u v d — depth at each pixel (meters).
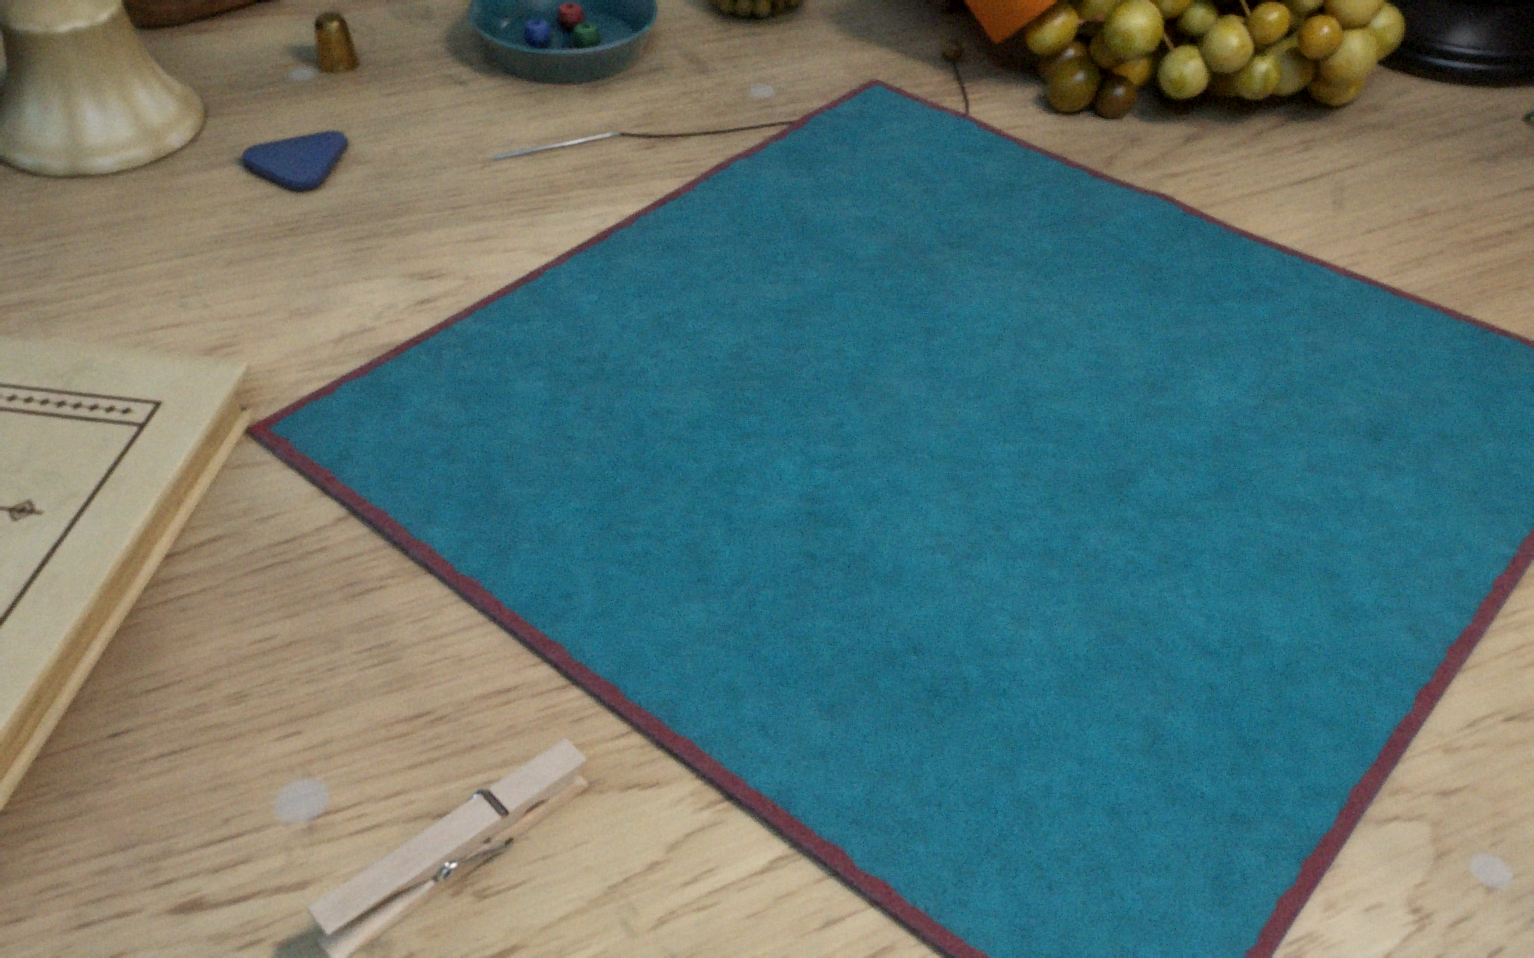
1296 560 0.432
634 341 0.504
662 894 0.346
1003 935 0.338
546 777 0.355
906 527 0.438
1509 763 0.382
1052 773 0.372
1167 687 0.394
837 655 0.399
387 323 0.512
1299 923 0.345
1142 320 0.520
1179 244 0.557
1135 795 0.368
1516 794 0.375
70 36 0.559
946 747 0.377
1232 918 0.343
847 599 0.415
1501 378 0.499
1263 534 0.440
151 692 0.388
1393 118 0.638
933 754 0.375
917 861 0.352
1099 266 0.545
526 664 0.398
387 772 0.370
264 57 0.656
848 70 0.662
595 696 0.389
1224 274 0.543
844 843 0.355
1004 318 0.517
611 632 0.404
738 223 0.561
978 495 0.449
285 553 0.427
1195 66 0.604
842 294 0.528
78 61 0.565
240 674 0.393
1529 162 0.612
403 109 0.625
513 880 0.348
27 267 0.531
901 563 0.426
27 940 0.335
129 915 0.340
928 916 0.341
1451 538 0.440
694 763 0.372
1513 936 0.345
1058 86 0.625
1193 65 0.604
